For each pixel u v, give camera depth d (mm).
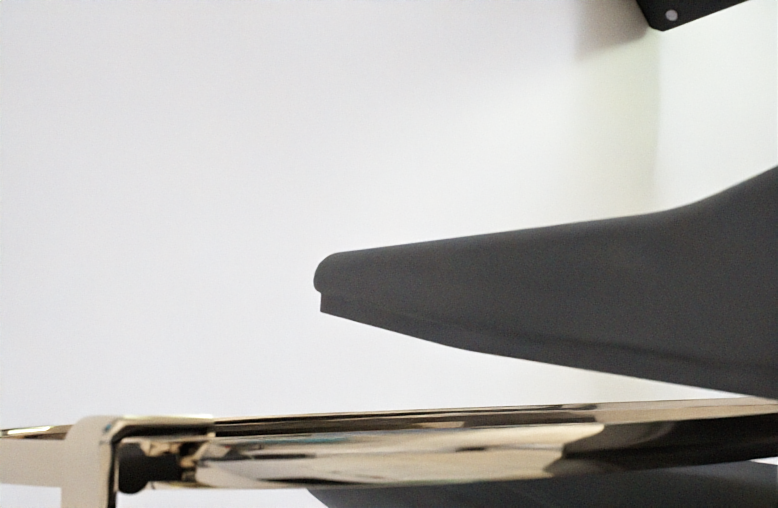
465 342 76
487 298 74
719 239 61
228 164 196
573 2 319
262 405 188
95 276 168
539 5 302
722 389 62
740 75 414
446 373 229
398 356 218
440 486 78
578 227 69
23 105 166
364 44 236
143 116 184
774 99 438
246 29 209
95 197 172
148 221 179
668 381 64
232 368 185
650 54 352
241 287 191
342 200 217
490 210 257
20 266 159
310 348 200
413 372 221
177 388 175
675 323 63
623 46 338
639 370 66
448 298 76
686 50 378
